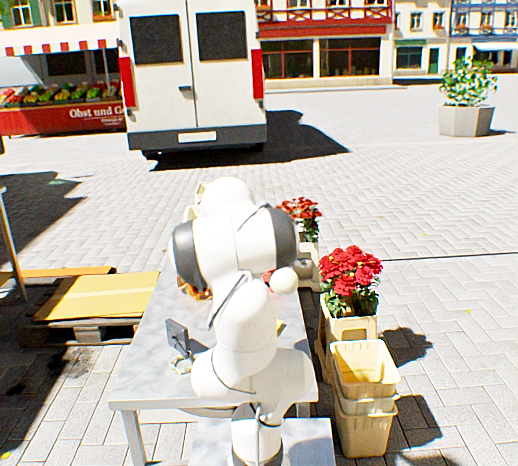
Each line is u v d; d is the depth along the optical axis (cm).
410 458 161.9
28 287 311.5
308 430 121.3
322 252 346.6
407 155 680.4
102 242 391.0
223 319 71.8
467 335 234.0
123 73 600.7
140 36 586.5
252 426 92.7
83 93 1146.3
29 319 241.6
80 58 1272.2
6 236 274.3
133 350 146.8
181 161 715.2
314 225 273.1
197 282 72.1
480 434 170.0
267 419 91.1
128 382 131.4
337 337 197.4
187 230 72.1
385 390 150.5
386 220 408.3
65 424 185.8
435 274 301.7
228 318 70.9
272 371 88.5
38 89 1164.2
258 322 71.7
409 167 603.9
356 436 158.3
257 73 614.5
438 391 194.8
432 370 208.3
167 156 763.9
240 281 71.7
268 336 75.7
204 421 126.3
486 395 190.1
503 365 208.0
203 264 71.4
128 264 343.1
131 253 363.7
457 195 471.9
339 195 490.9
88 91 1119.5
